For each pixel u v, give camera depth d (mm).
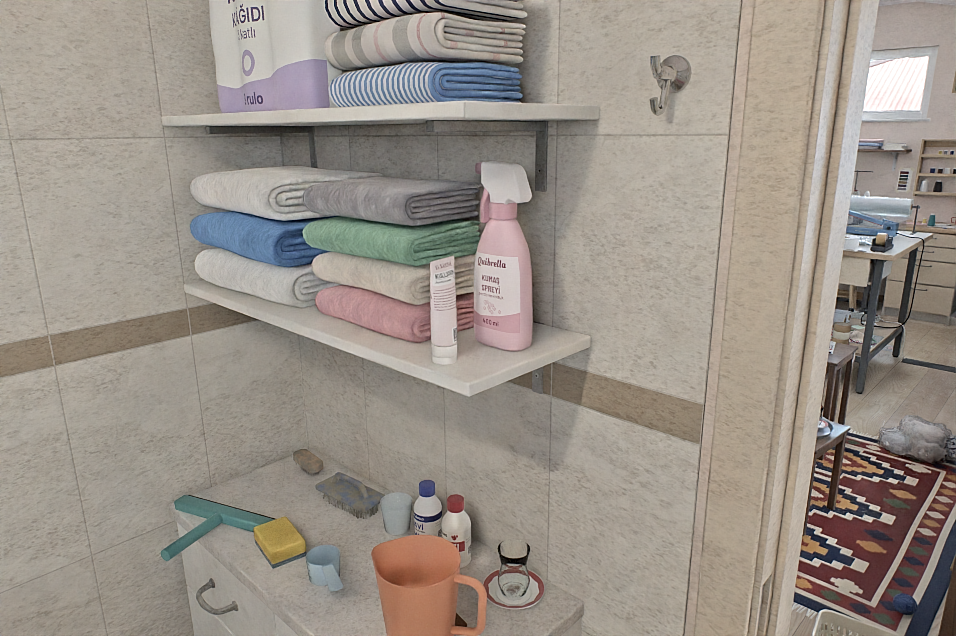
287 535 1202
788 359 771
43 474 1215
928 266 5476
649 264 872
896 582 2403
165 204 1286
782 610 911
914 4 5632
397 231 902
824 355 876
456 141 1070
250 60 1113
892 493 2978
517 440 1113
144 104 1226
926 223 5704
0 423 1151
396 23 798
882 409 3881
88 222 1194
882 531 2707
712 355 840
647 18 805
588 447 1008
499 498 1175
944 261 5415
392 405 1345
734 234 773
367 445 1442
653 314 883
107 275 1233
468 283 979
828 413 3205
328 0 884
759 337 777
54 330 1185
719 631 898
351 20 877
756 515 826
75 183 1168
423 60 827
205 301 1380
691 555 923
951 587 1819
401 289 898
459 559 964
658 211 847
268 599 1101
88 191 1185
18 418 1169
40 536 1230
